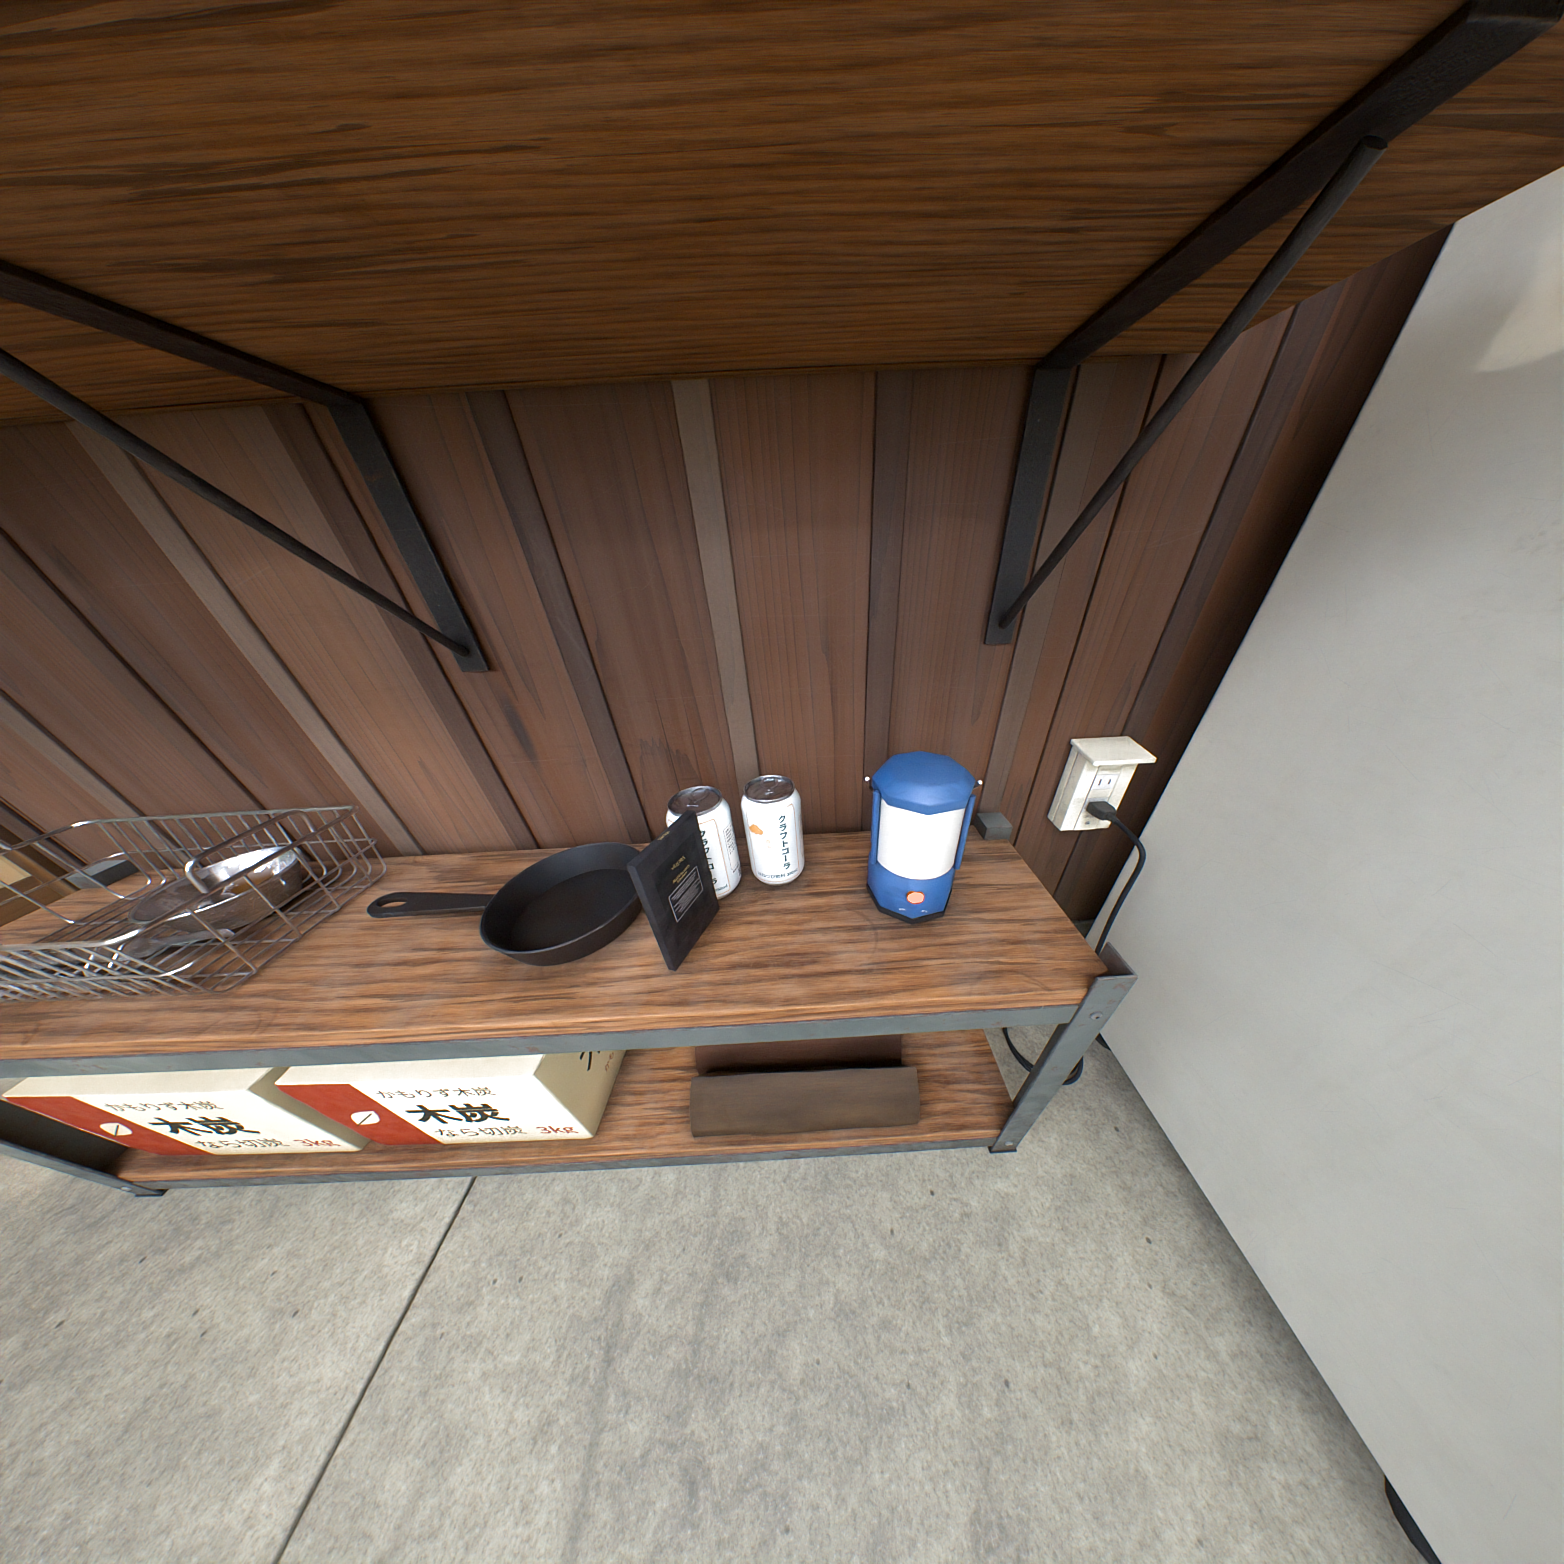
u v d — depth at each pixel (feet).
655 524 1.170
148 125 0.382
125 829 1.683
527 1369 1.280
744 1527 1.046
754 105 0.406
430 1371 1.281
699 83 0.384
